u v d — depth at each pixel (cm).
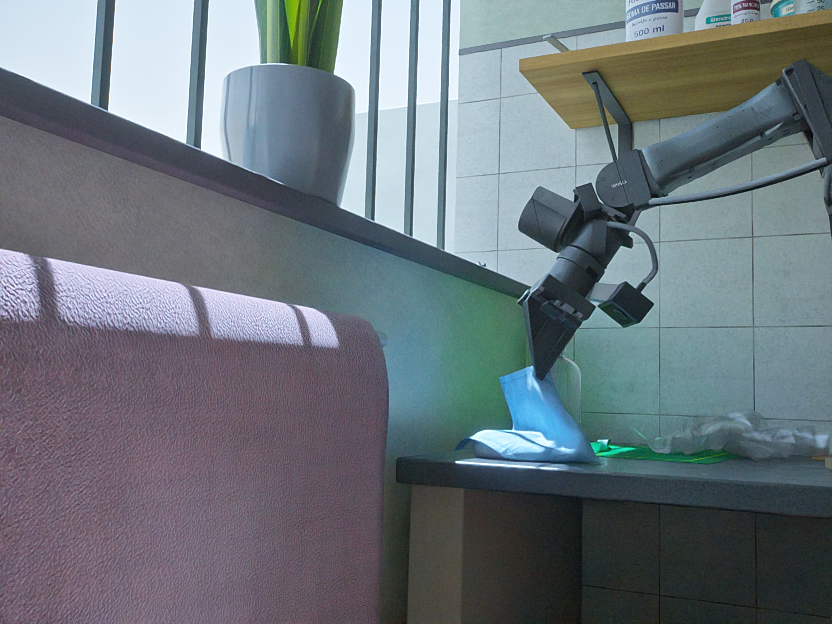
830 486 76.2
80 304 48.0
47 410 44.2
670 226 142.9
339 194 89.7
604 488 85.0
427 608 96.6
